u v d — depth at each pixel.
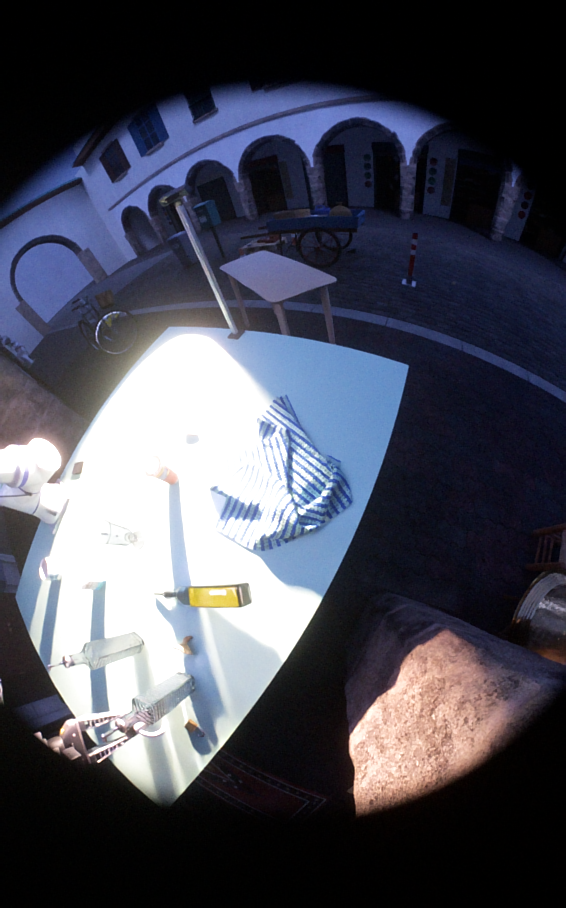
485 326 1.674
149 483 0.692
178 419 0.782
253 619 0.466
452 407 1.380
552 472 0.966
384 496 1.246
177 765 0.248
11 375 0.861
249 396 0.756
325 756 0.580
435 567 1.003
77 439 1.536
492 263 2.386
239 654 0.427
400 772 0.115
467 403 1.365
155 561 0.572
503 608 0.757
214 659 0.426
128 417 0.863
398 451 1.341
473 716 0.114
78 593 0.557
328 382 0.718
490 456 1.168
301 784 0.478
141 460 0.741
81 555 0.624
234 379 0.807
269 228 2.321
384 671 0.417
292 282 1.120
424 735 0.150
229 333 0.954
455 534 1.047
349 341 1.830
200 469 0.673
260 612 0.471
